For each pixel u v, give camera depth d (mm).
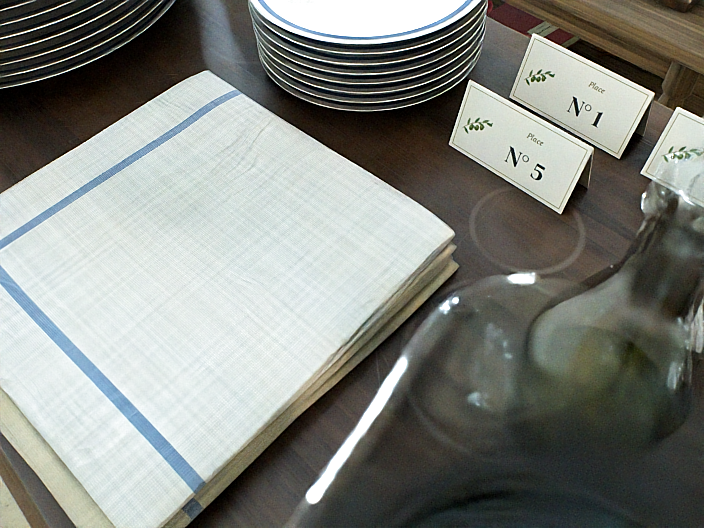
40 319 313
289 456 293
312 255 329
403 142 409
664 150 368
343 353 305
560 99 403
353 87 397
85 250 338
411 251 328
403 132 414
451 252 333
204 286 321
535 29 1498
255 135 383
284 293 316
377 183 358
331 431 299
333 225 340
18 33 402
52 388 290
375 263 325
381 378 314
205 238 339
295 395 286
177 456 270
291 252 331
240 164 370
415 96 411
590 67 382
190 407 283
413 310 329
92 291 322
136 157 376
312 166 366
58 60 430
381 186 357
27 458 281
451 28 381
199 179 364
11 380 294
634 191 376
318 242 334
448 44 382
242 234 339
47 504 285
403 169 395
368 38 367
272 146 377
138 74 463
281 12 388
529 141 364
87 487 263
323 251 330
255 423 279
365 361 320
